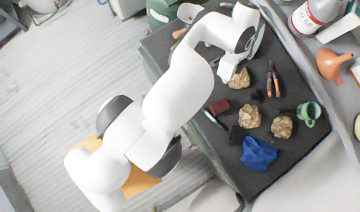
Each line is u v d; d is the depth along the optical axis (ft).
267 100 3.510
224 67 2.566
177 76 1.546
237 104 3.482
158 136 1.588
